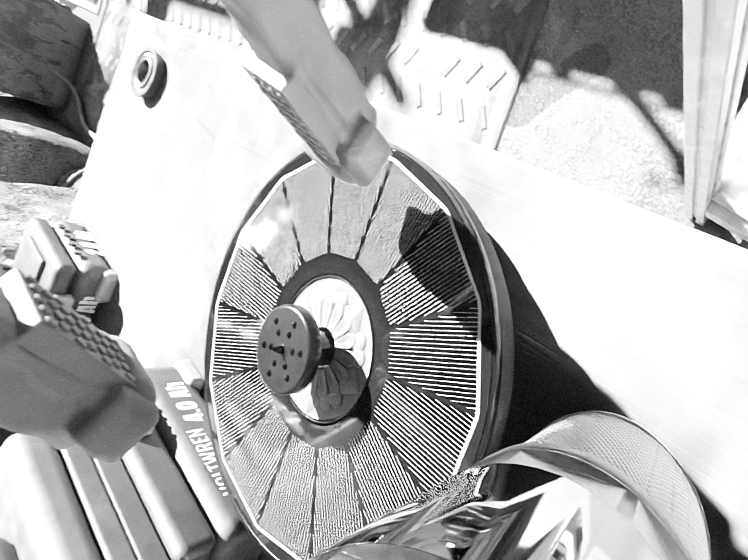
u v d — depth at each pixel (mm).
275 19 108
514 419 183
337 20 1498
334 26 1501
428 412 161
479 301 157
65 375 104
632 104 1019
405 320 171
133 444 117
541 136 1113
